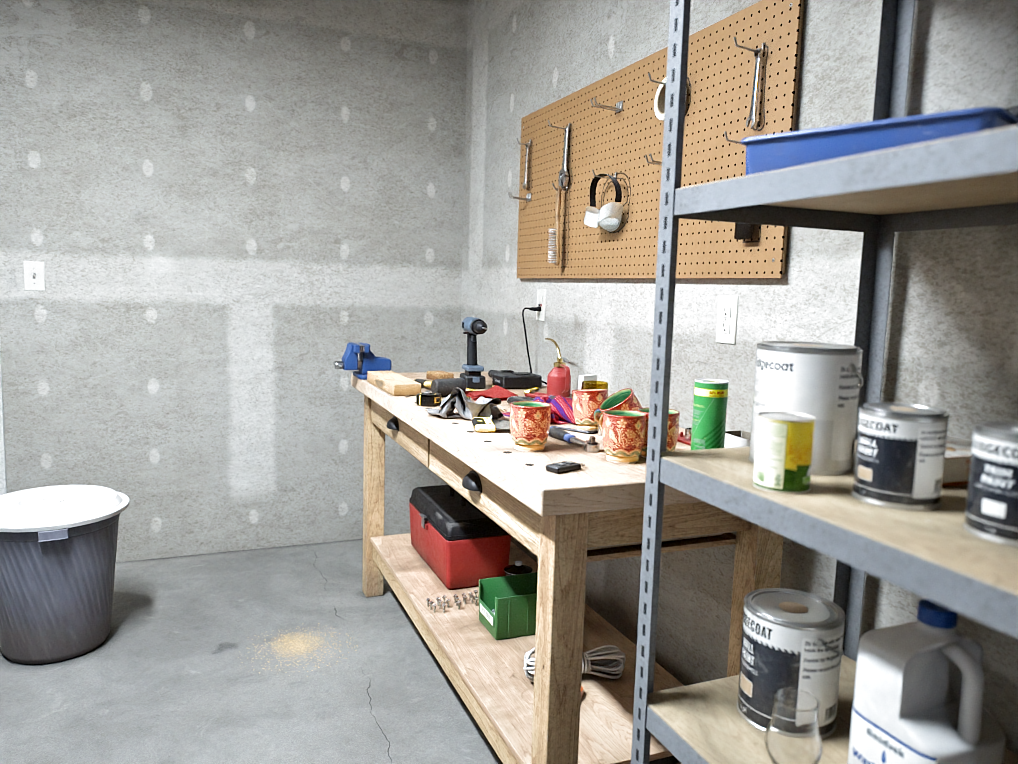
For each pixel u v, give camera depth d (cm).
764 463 105.9
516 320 312.1
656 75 211.3
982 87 126.7
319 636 267.8
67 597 241.1
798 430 103.6
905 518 94.5
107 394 322.2
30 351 309.8
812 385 114.7
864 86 148.9
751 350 180.3
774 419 104.3
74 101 305.4
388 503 374.6
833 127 102.7
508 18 315.0
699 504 155.4
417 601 240.0
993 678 126.5
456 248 372.5
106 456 324.8
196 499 340.6
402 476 375.7
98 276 315.8
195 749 201.4
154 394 329.1
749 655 125.6
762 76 172.1
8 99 297.0
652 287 218.9
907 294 140.6
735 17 180.3
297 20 333.1
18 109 298.7
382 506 300.3
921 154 79.8
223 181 329.5
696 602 201.8
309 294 348.7
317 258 348.2
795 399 115.8
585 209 250.8
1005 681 124.6
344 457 363.7
